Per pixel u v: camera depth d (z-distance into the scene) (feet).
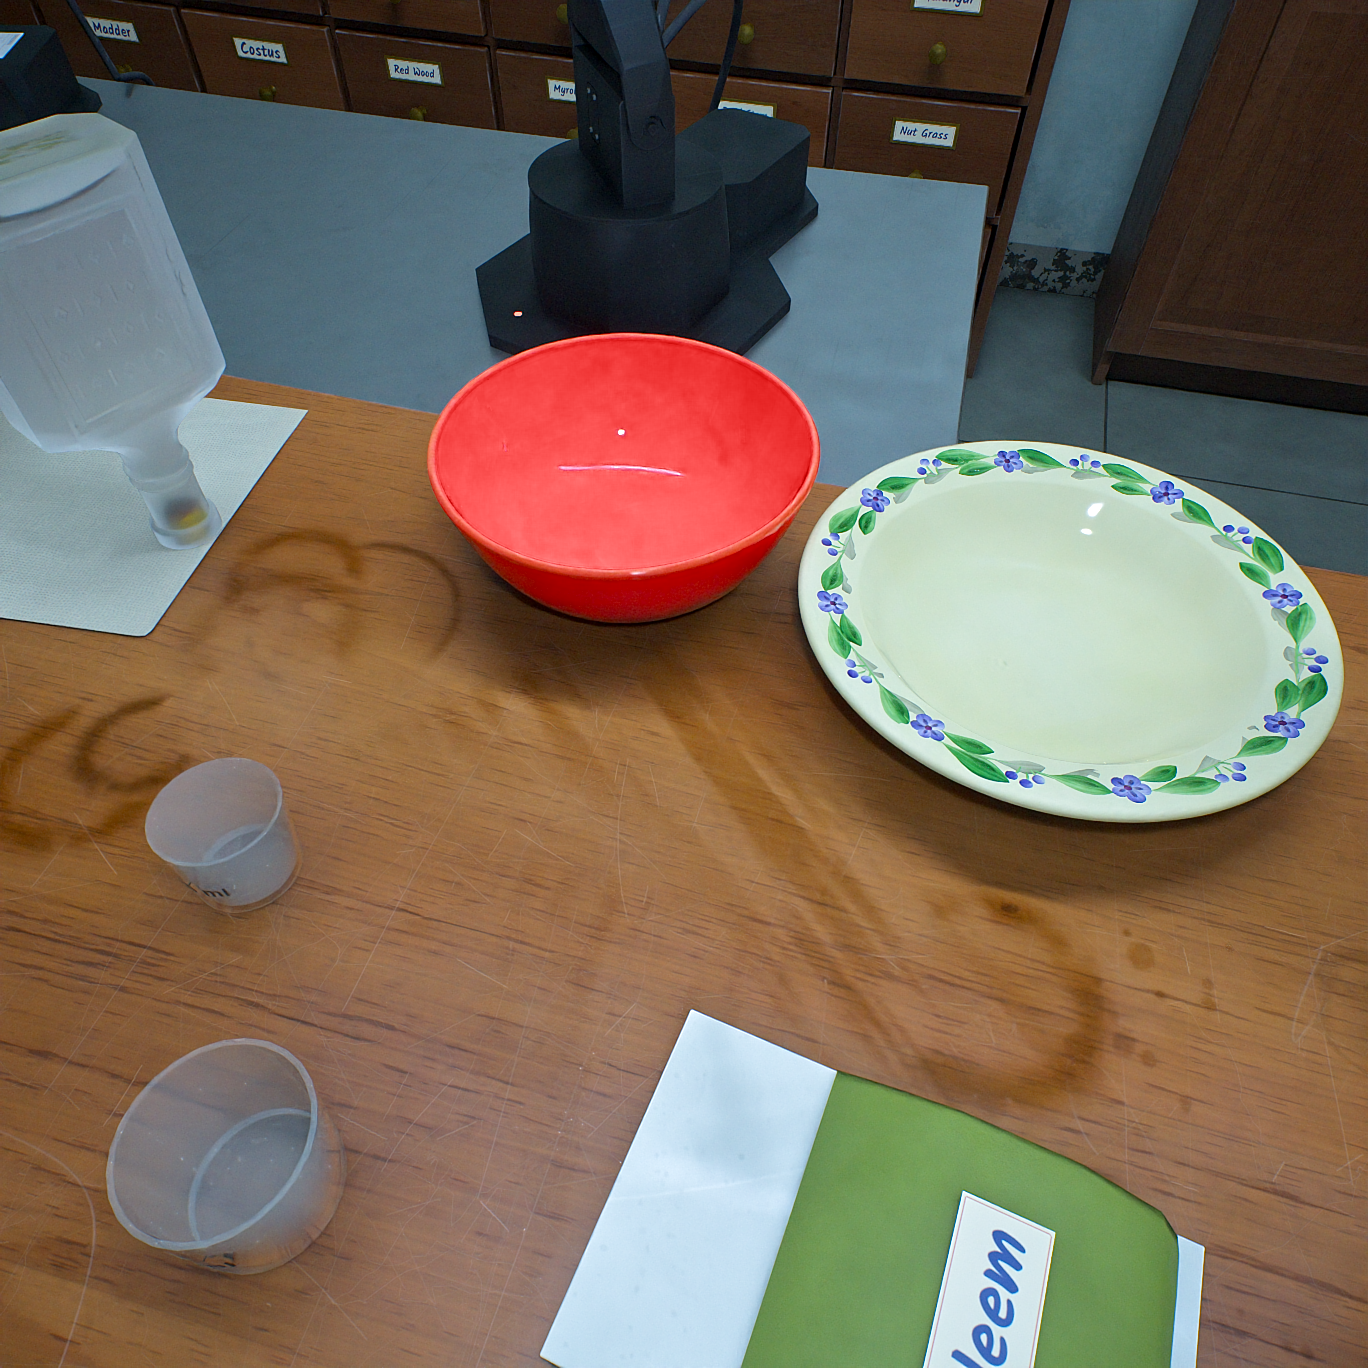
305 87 6.516
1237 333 6.241
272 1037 1.060
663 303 2.133
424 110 6.405
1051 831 1.224
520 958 1.114
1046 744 1.260
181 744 1.299
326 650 1.404
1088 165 6.848
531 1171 0.976
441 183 2.679
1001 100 5.566
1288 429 6.450
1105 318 6.783
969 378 6.803
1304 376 6.313
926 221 2.567
